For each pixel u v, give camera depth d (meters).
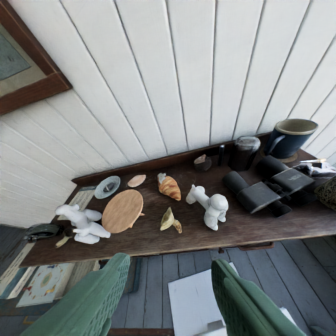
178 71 0.238
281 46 0.220
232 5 0.180
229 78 0.254
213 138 0.379
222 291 0.065
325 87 0.283
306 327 0.562
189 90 0.266
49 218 0.838
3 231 1.662
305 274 0.677
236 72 0.246
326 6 0.187
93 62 0.219
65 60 0.213
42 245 0.325
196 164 0.347
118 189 0.411
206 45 0.211
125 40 0.200
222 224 0.243
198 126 0.341
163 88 0.260
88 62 0.218
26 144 0.346
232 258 0.810
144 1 0.172
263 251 0.795
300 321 0.577
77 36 0.193
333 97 0.303
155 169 0.438
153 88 0.258
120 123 0.316
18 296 0.602
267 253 0.782
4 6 0.156
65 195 0.598
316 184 0.251
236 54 0.224
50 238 0.335
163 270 0.864
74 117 0.295
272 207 0.219
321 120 0.356
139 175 0.428
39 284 0.613
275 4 0.182
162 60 0.223
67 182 0.511
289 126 0.301
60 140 0.343
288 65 0.243
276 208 0.212
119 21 0.185
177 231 0.257
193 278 0.780
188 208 0.289
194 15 0.184
